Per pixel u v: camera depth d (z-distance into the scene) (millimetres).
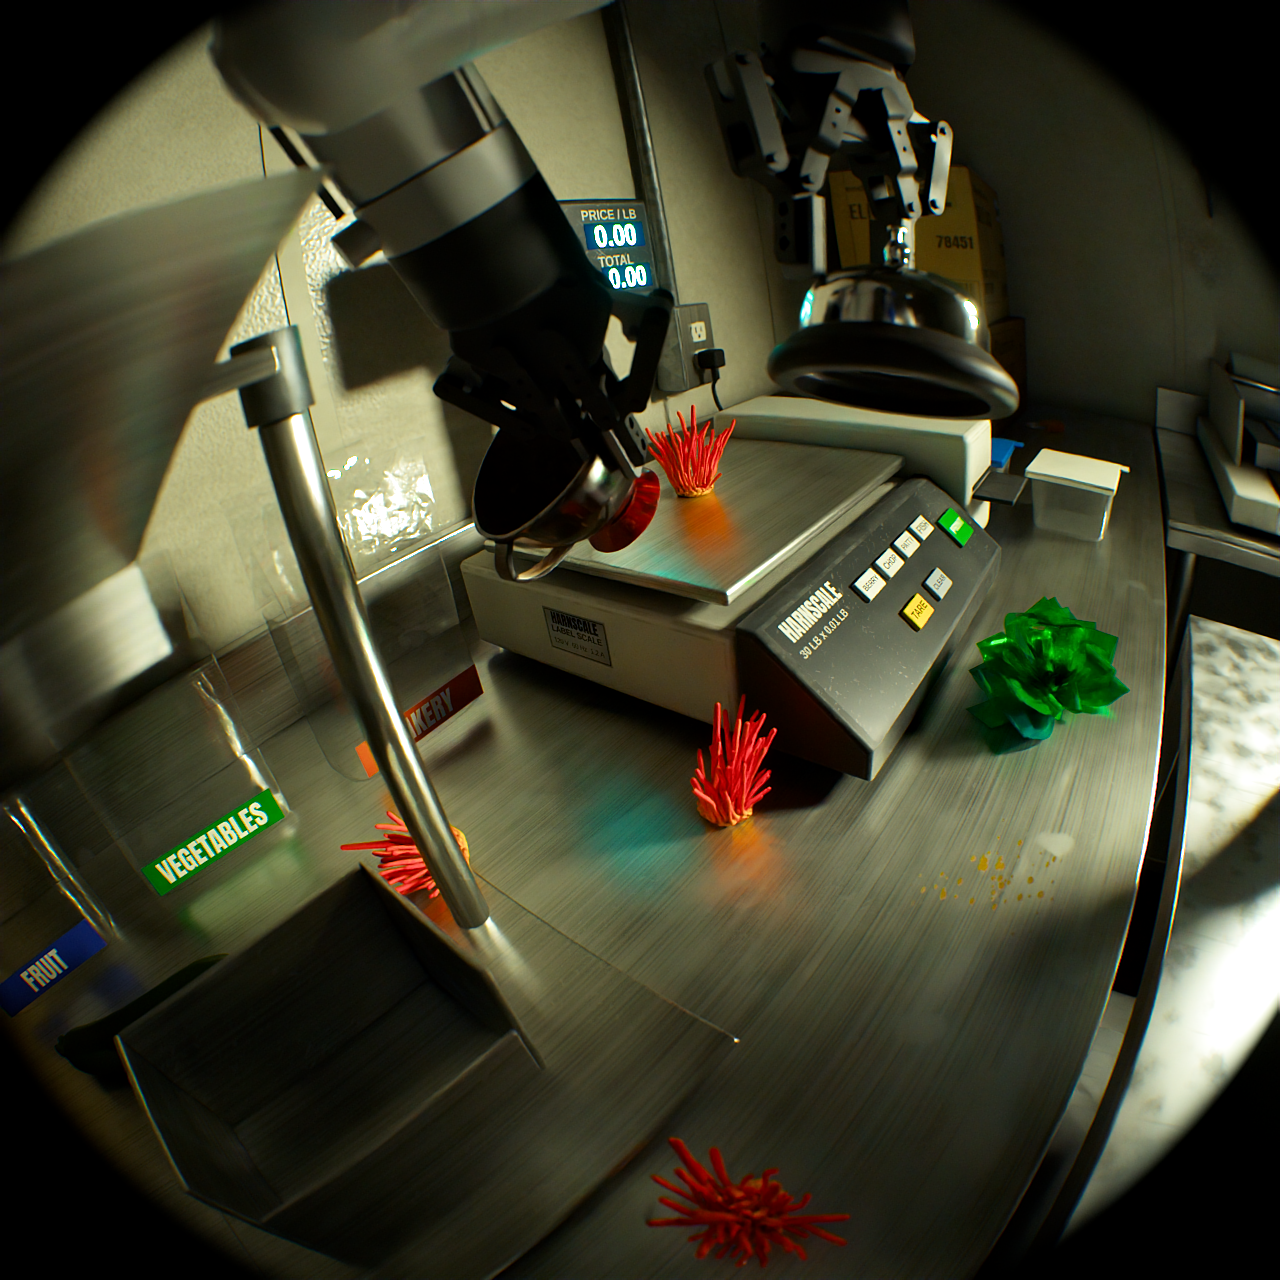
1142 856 313
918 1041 263
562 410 326
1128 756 388
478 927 358
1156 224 893
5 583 99
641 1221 206
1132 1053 238
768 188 234
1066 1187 200
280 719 589
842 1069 260
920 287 216
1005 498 609
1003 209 1143
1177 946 276
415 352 635
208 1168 160
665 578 463
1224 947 256
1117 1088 231
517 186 216
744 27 854
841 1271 165
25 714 114
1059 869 328
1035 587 615
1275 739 380
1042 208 1075
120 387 98
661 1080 262
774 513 540
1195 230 825
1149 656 477
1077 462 712
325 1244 178
